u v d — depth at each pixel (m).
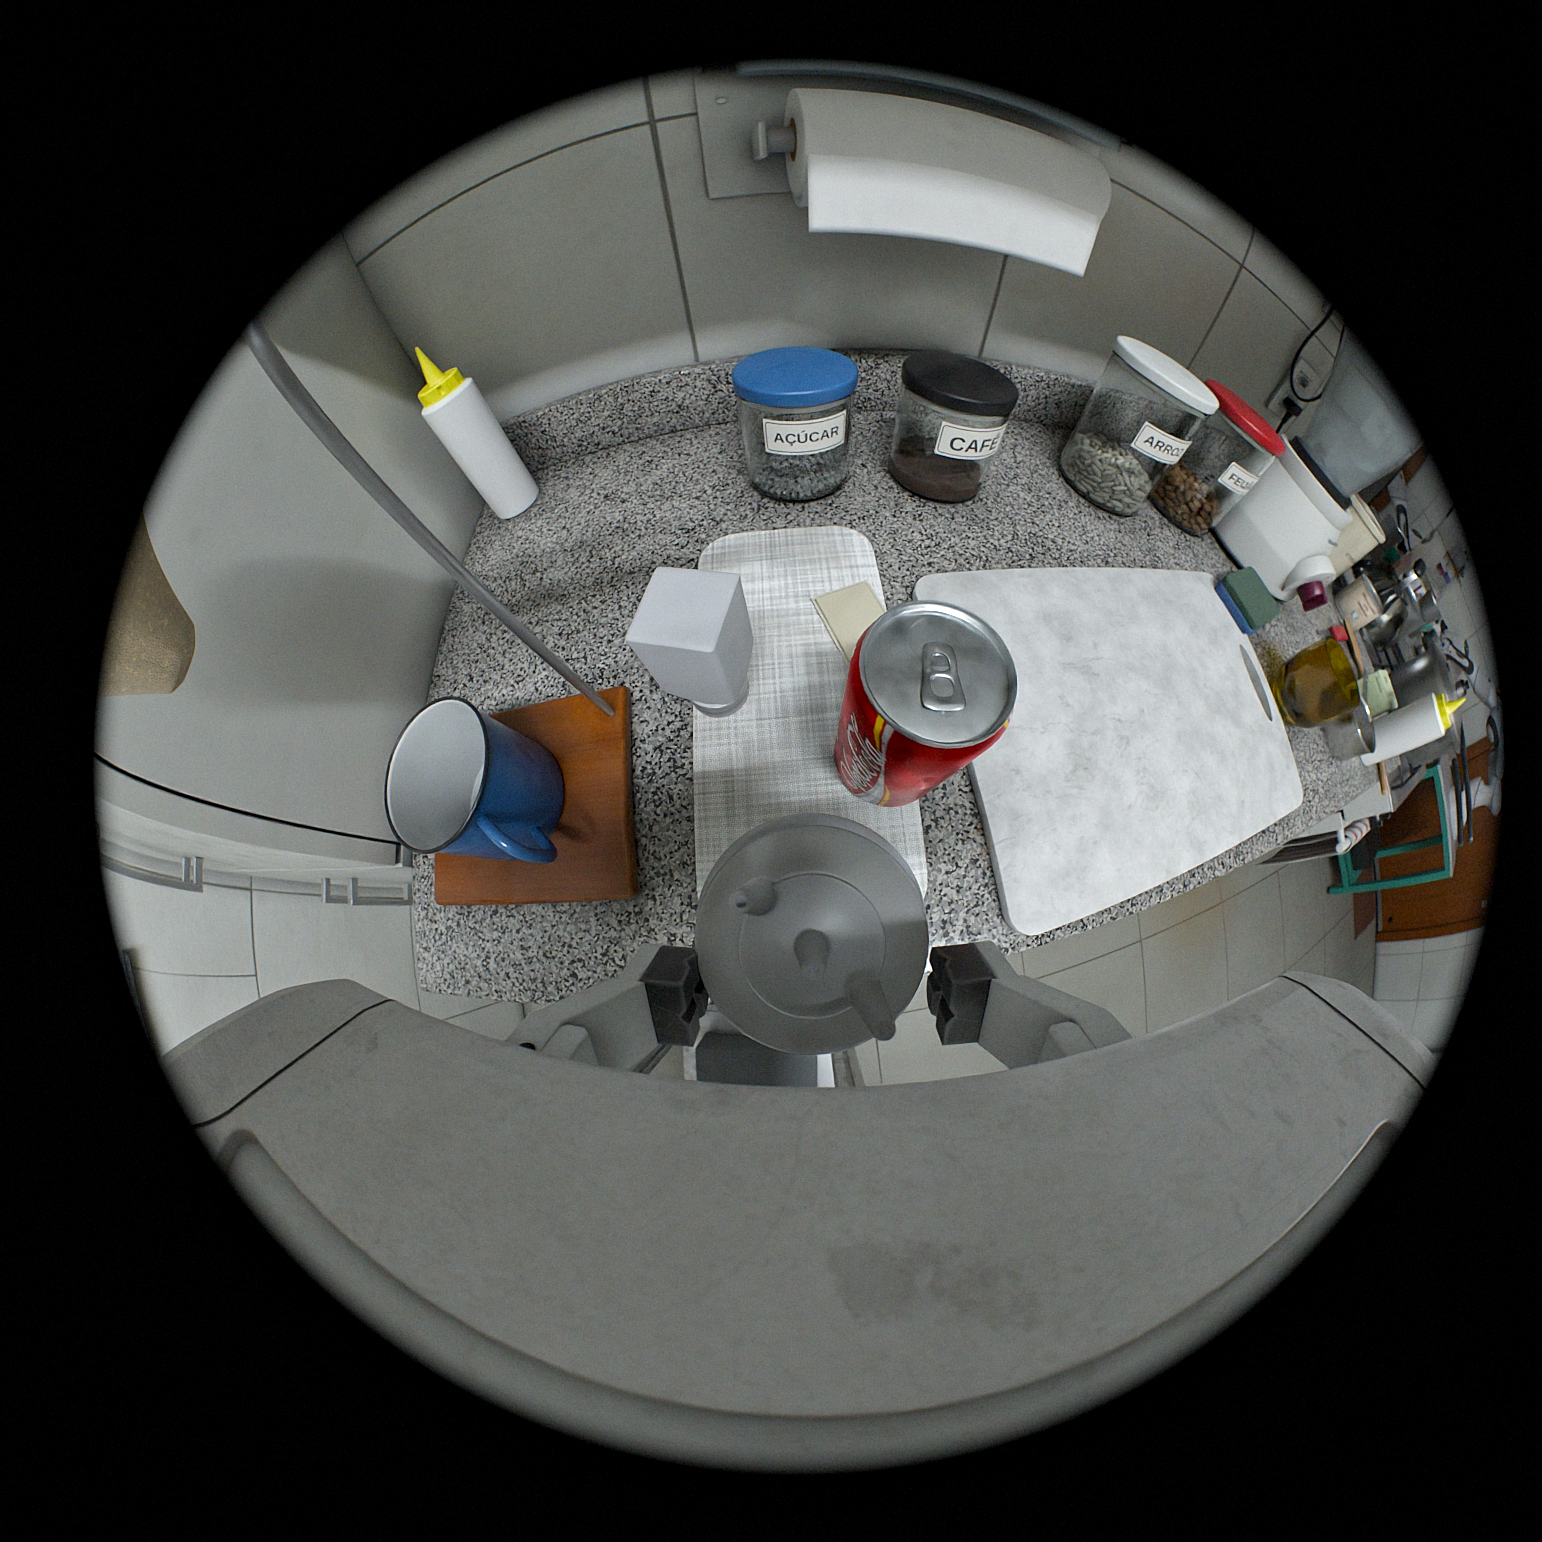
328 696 0.180
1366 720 0.213
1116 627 0.271
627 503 0.328
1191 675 0.260
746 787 0.255
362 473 0.062
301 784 0.155
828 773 0.256
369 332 0.114
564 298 0.195
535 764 0.215
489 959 0.229
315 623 0.163
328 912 0.466
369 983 0.516
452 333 0.179
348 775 0.197
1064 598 0.278
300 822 0.151
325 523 0.155
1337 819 0.410
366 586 0.208
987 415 0.224
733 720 0.266
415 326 0.150
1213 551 0.316
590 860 0.233
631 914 0.238
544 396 0.287
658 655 0.185
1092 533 0.313
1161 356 0.184
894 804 0.233
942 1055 0.952
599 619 0.294
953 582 0.281
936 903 0.236
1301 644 0.285
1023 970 1.005
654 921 0.237
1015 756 0.247
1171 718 0.251
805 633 0.282
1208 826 0.228
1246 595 0.261
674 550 0.309
